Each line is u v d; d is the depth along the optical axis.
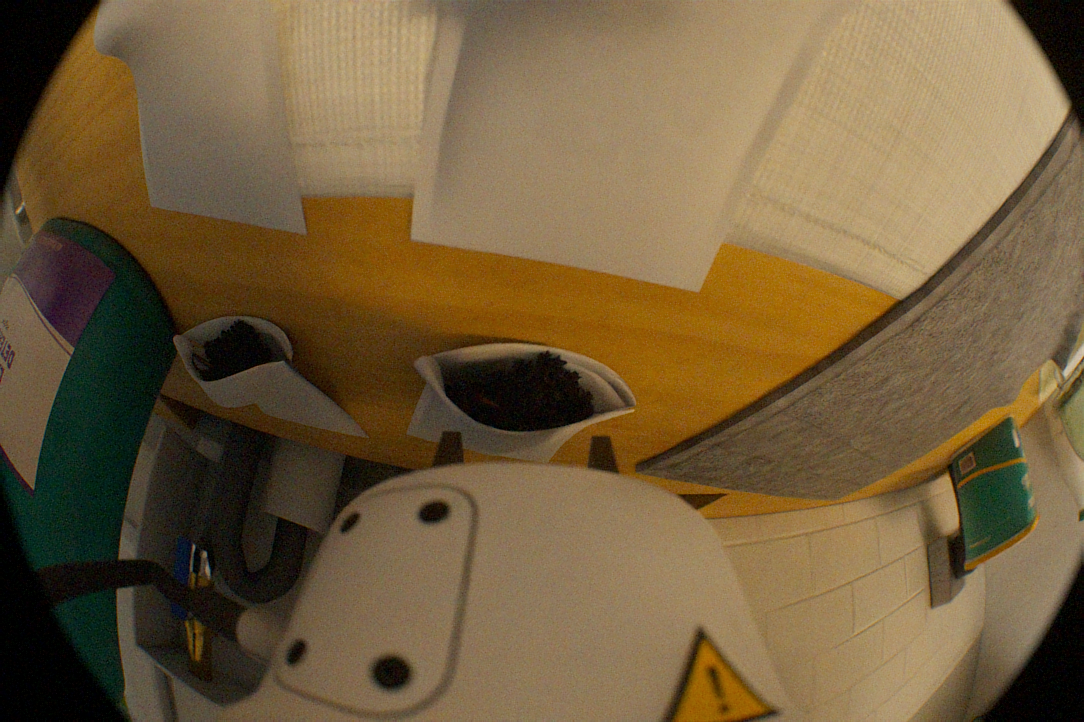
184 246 0.079
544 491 0.050
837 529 0.321
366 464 0.288
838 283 0.088
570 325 0.107
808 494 0.261
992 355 0.102
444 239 0.083
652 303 0.099
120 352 0.070
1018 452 0.161
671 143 0.055
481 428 0.099
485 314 0.105
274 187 0.067
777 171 0.065
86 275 0.052
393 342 0.116
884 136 0.051
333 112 0.057
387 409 0.153
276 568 0.170
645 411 0.145
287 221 0.076
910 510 0.350
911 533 0.326
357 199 0.075
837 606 0.260
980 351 0.100
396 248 0.086
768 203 0.071
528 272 0.092
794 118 0.054
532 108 0.051
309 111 0.055
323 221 0.079
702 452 0.169
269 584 0.161
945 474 0.384
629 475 0.205
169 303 0.100
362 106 0.057
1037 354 0.097
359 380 0.135
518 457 0.183
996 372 0.115
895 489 0.357
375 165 0.067
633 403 0.116
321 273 0.092
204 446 0.237
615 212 0.071
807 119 0.054
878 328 0.097
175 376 0.152
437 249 0.087
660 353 0.116
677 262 0.085
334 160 0.065
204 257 0.083
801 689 0.198
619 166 0.060
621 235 0.078
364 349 0.119
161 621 0.100
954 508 0.364
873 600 0.262
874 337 0.098
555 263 0.090
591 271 0.091
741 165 0.063
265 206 0.070
